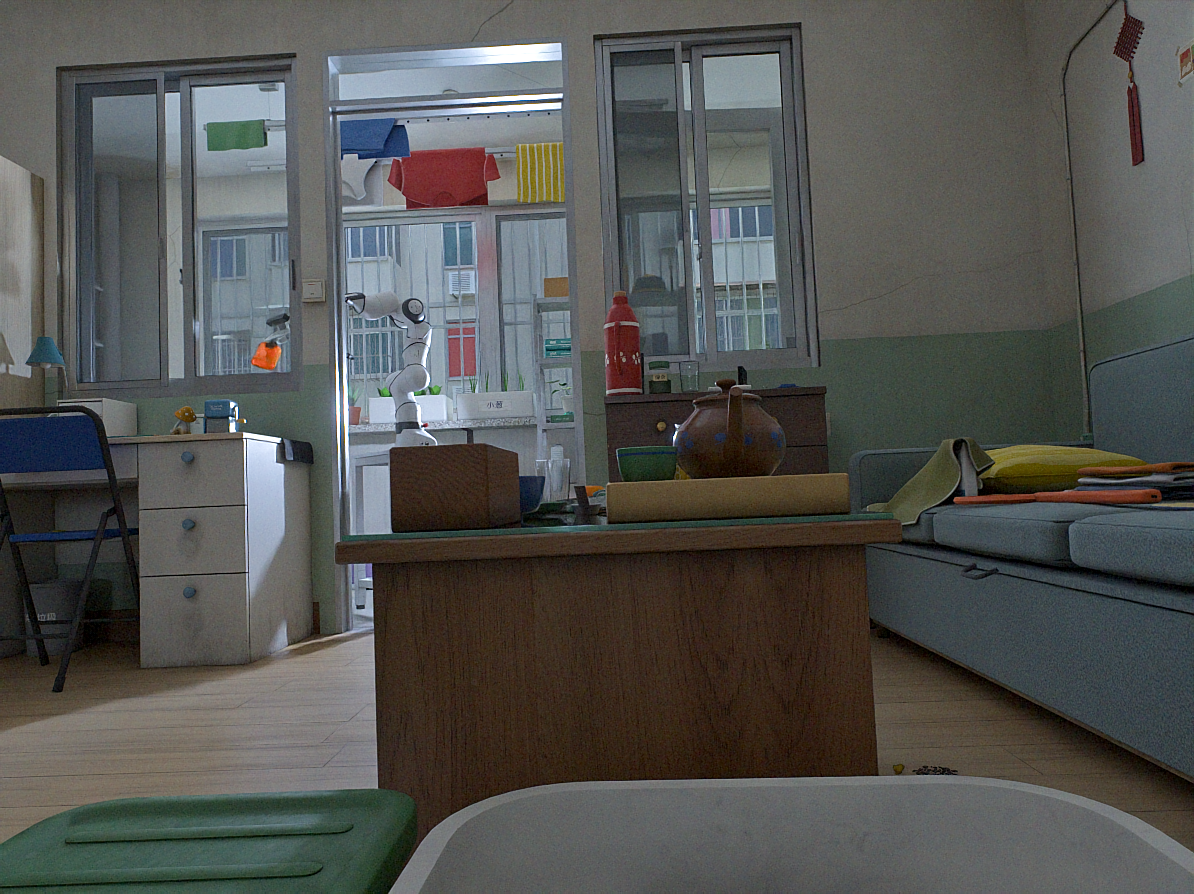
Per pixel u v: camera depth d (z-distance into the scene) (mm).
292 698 2017
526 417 4743
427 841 519
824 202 3037
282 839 568
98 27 3171
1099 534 1209
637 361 2680
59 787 1428
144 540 2510
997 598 1590
